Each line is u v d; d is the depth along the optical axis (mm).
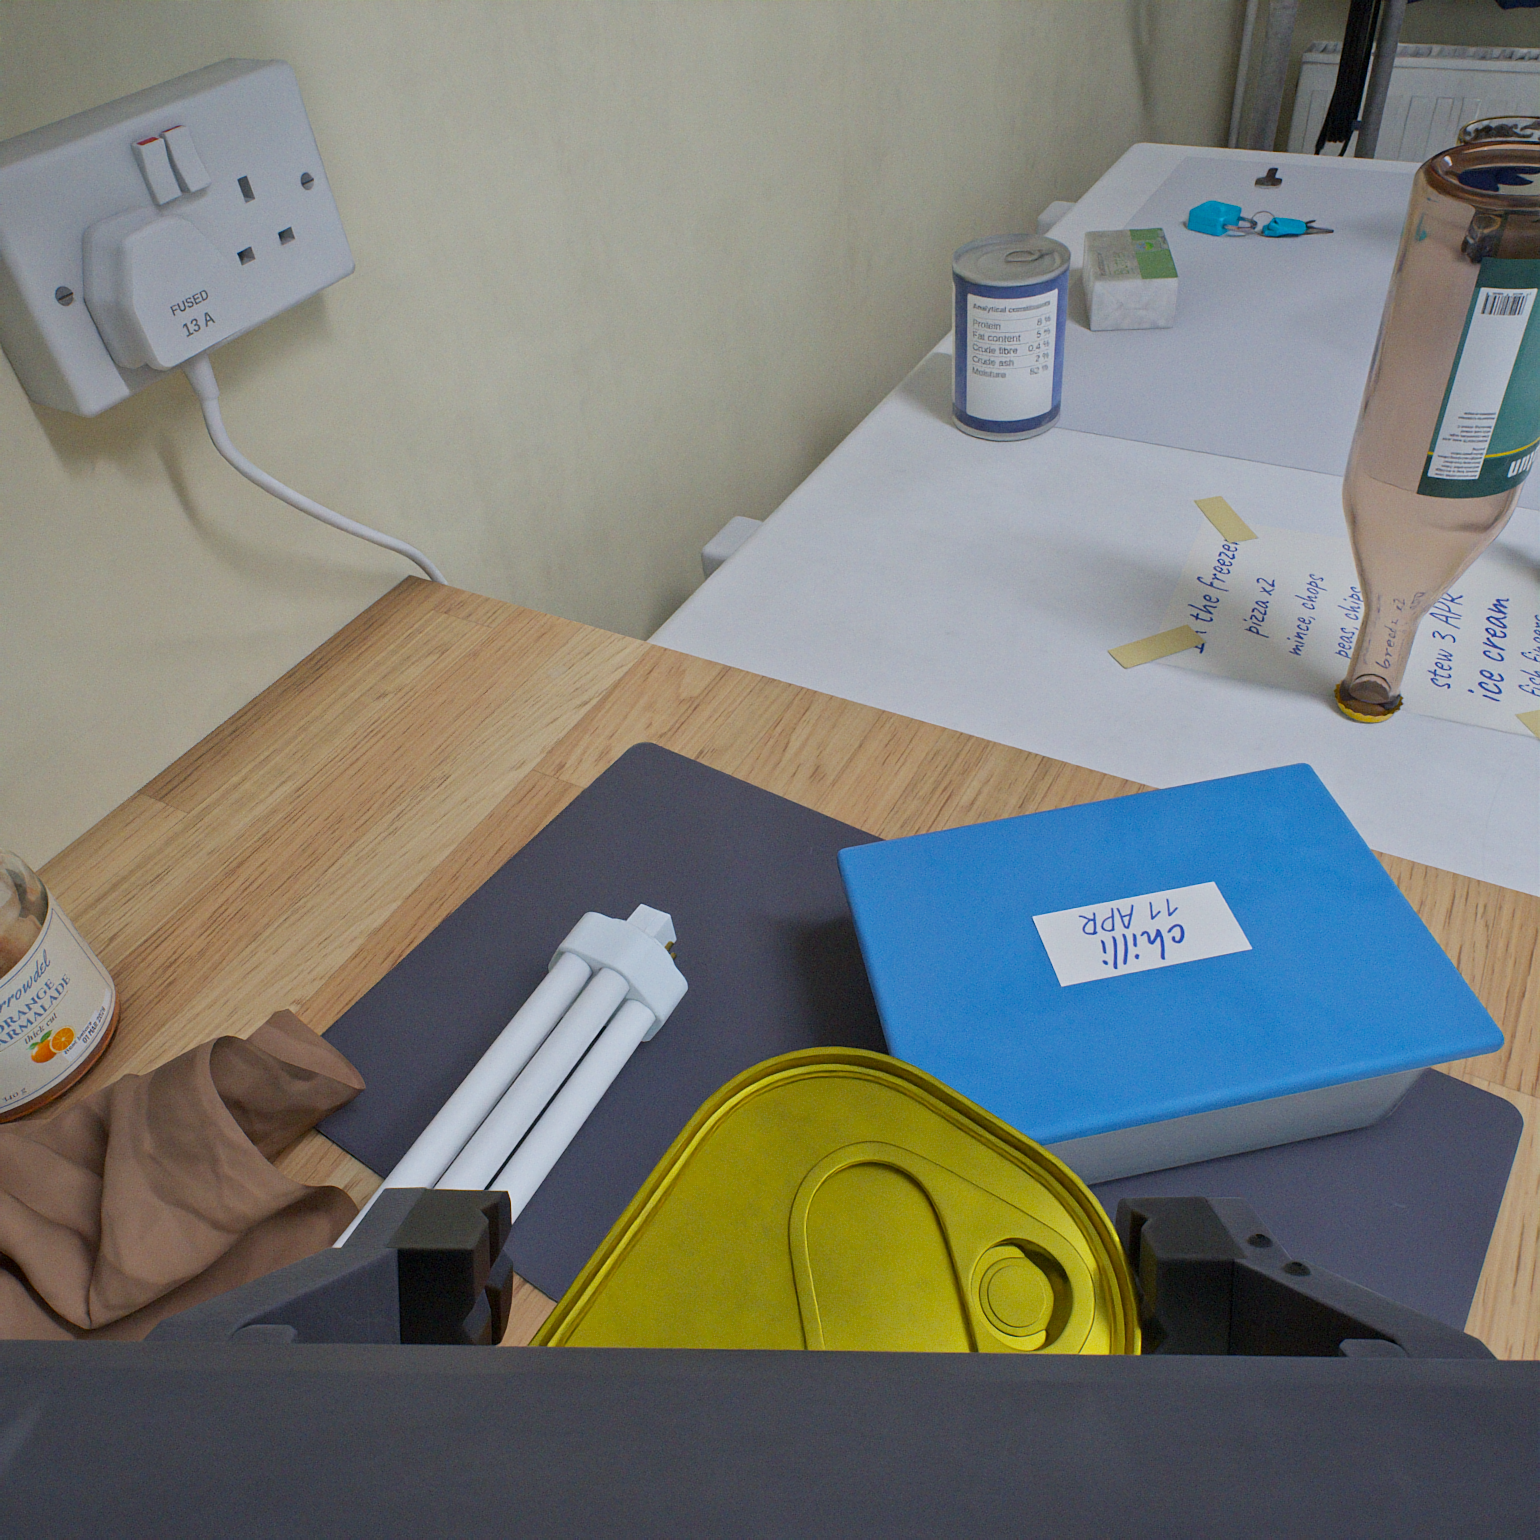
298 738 588
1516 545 717
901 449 858
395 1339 136
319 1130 428
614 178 745
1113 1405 95
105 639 537
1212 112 1908
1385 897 392
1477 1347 116
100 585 528
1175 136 1767
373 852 528
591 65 701
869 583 745
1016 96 1236
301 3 536
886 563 758
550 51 671
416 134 608
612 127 731
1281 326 941
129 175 458
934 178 1125
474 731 581
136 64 483
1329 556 724
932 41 1050
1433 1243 367
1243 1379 98
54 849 543
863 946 397
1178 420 852
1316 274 1003
